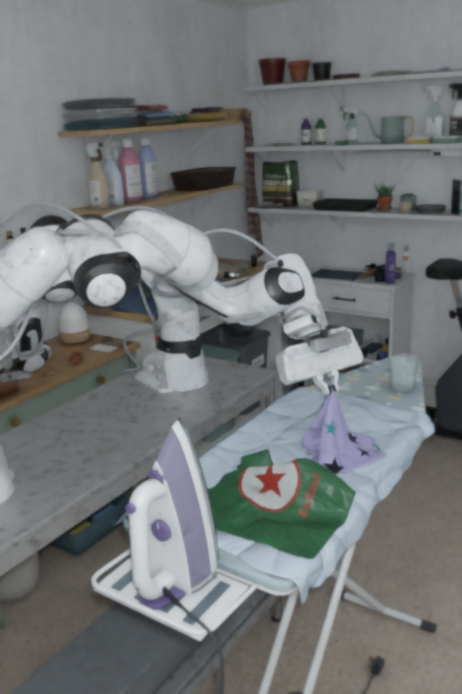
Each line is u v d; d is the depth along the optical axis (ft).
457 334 11.442
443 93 10.357
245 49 11.943
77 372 7.679
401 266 11.633
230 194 12.224
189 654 6.219
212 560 3.675
